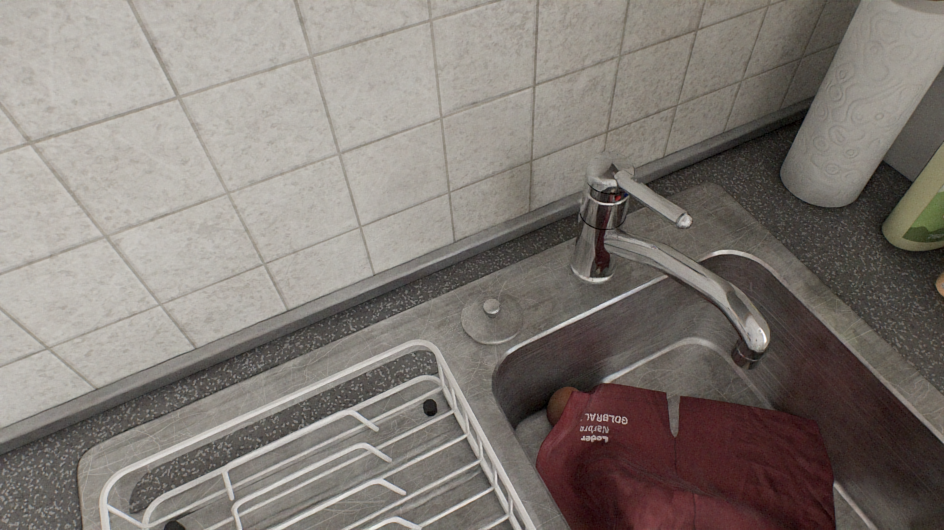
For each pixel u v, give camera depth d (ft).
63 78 1.287
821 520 2.249
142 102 1.403
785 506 2.284
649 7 1.940
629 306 2.299
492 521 1.771
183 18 1.316
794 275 2.259
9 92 1.257
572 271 2.286
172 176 1.574
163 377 2.021
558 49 1.888
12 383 1.809
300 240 1.951
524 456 1.871
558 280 2.277
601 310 2.217
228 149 1.596
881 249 2.332
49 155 1.387
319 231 1.963
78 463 1.902
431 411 1.947
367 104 1.702
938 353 2.052
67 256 1.594
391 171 1.925
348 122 1.715
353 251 2.106
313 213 1.896
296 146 1.690
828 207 2.472
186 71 1.400
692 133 2.571
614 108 2.216
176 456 1.907
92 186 1.490
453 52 1.713
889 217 2.326
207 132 1.534
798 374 2.332
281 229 1.881
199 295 1.914
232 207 1.734
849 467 2.253
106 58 1.299
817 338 2.185
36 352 1.769
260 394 2.025
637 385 2.617
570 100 2.077
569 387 2.448
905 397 1.950
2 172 1.365
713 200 2.503
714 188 2.538
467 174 2.100
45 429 1.933
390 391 1.976
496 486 1.779
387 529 1.770
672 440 2.448
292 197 1.812
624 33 1.971
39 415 1.930
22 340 1.716
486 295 2.217
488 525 1.716
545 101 2.024
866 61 2.002
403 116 1.792
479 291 2.257
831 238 2.372
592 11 1.842
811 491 2.314
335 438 1.887
